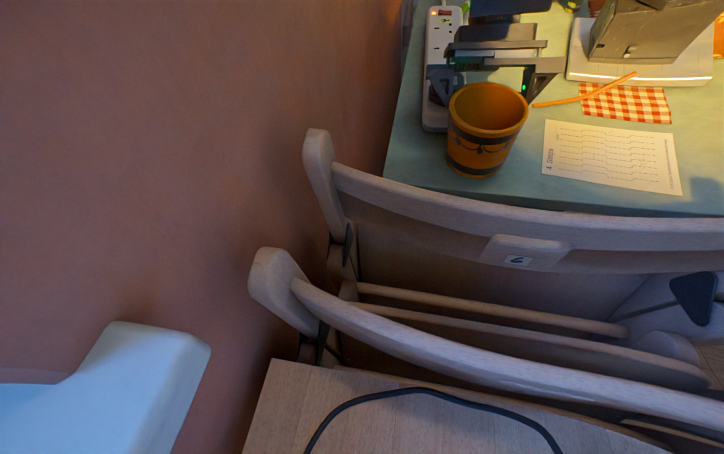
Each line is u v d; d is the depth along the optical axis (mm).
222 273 290
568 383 241
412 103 578
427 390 324
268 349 408
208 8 236
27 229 148
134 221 195
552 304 584
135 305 203
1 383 158
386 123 1227
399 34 1292
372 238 556
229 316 310
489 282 576
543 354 447
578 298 559
